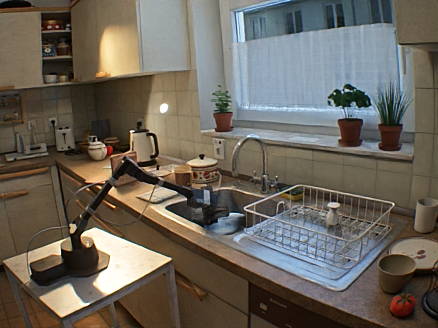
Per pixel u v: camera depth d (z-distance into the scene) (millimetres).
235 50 1849
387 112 1073
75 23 2566
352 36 1265
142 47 1750
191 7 1868
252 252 927
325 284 704
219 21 1982
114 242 1262
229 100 1880
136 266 1070
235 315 933
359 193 1171
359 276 709
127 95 2656
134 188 1652
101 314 1836
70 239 1109
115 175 1089
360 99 1201
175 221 1214
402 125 1057
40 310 1819
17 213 2298
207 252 978
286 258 877
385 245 823
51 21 2681
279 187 1484
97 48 2215
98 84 3146
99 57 2197
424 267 633
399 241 790
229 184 1611
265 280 786
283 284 743
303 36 1468
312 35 1424
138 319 1632
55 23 2705
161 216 1270
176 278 1146
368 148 1152
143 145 2096
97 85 3171
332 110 1413
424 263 657
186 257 1119
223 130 1821
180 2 1871
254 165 1630
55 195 2484
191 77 1952
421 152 948
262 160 1583
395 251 751
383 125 1106
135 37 1755
